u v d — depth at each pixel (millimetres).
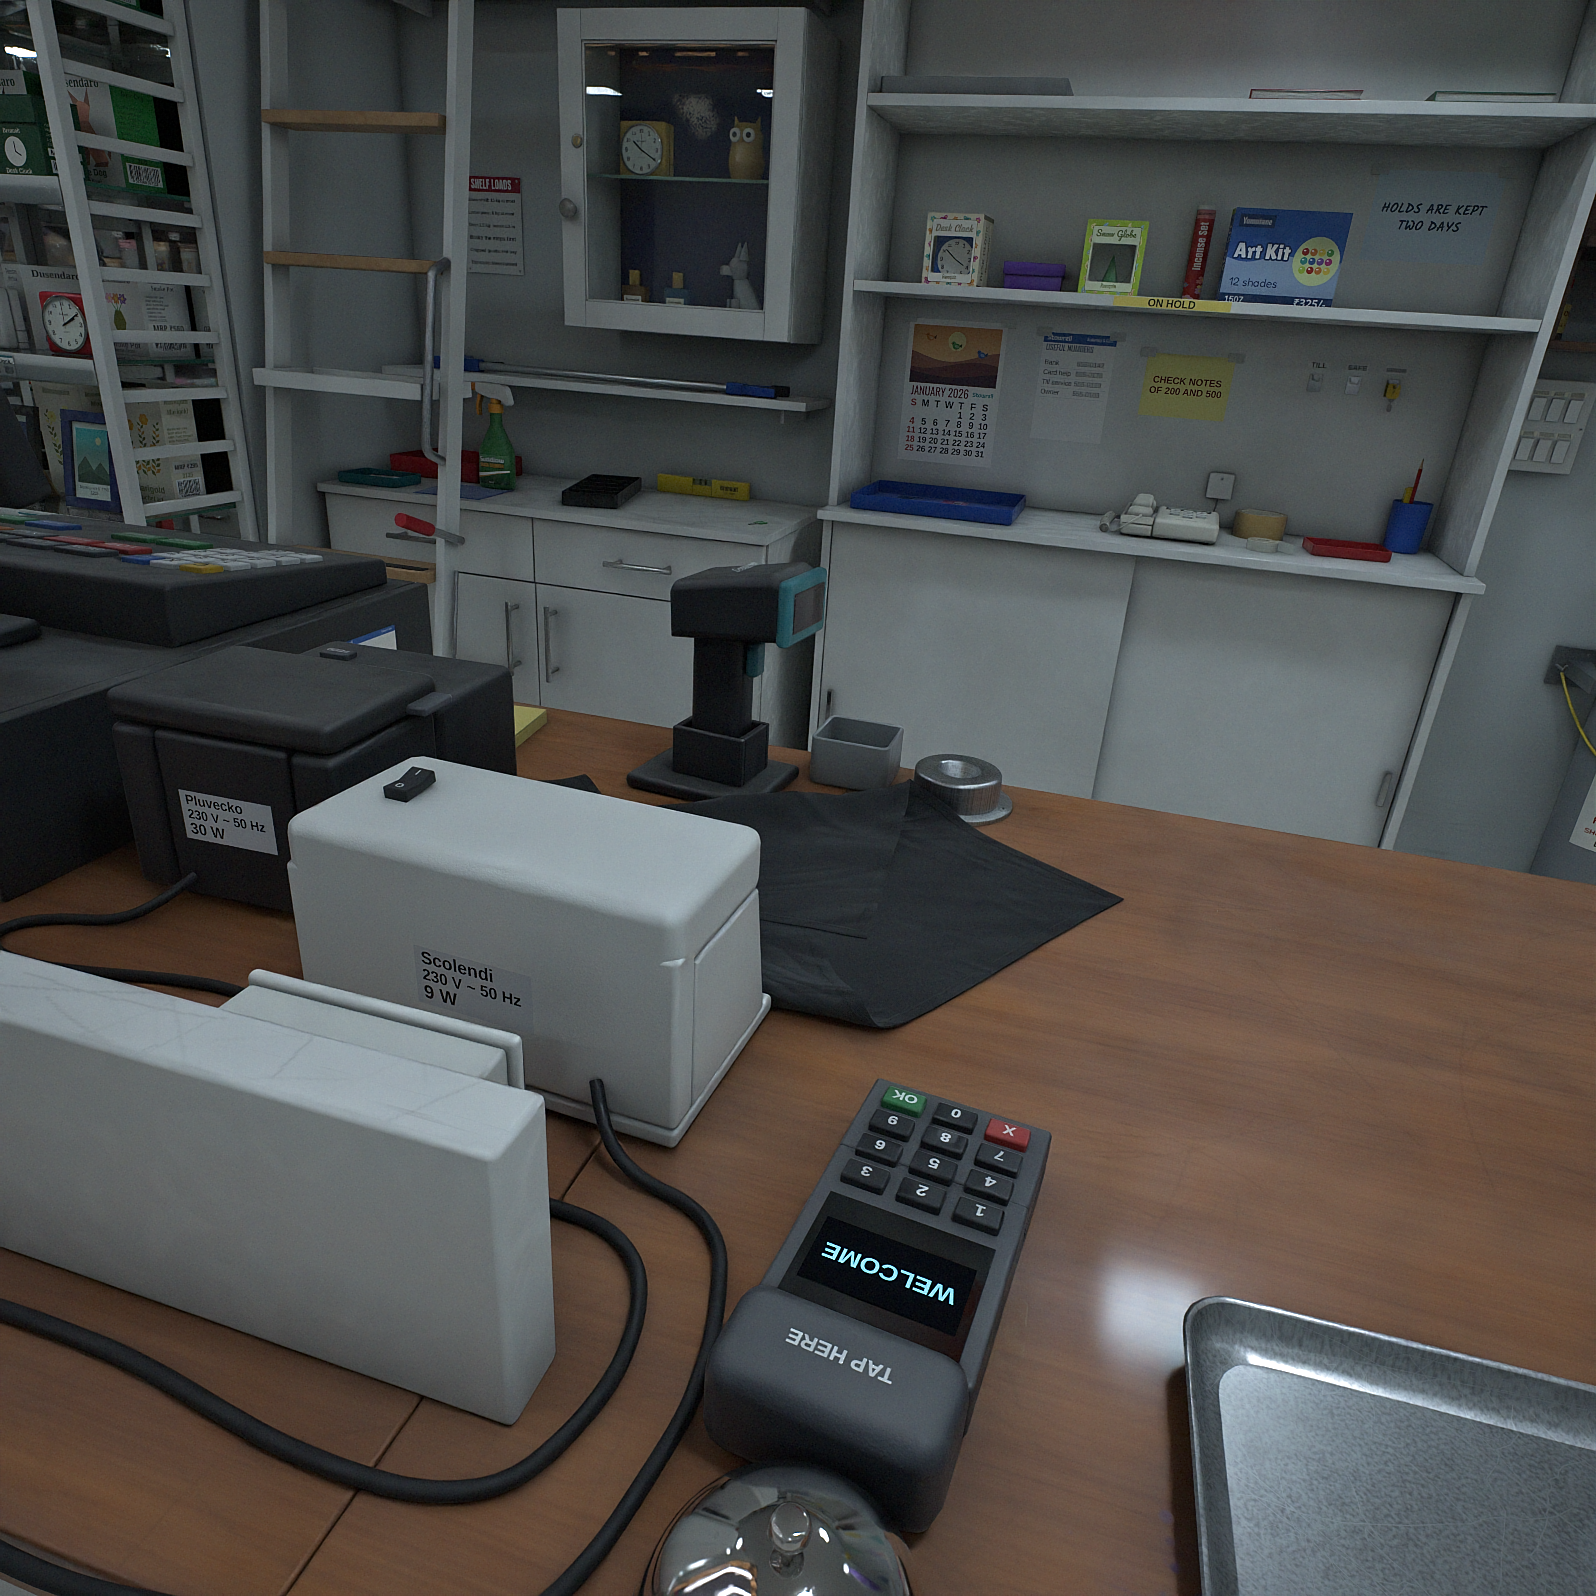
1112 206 2099
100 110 1873
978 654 2188
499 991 462
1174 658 2100
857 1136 445
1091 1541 327
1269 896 726
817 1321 341
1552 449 2019
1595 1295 427
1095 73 2027
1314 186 1994
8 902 618
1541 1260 442
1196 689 2110
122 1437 337
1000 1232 402
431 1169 310
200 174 1972
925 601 2179
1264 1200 464
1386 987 629
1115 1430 361
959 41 2071
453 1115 315
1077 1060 546
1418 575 1888
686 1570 273
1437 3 1849
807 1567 267
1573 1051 581
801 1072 523
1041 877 727
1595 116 1628
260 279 2135
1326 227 1912
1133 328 2166
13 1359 359
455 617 2165
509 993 460
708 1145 473
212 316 2067
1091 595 2080
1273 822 2163
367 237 2398
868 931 645
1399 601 1948
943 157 2151
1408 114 1692
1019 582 2110
